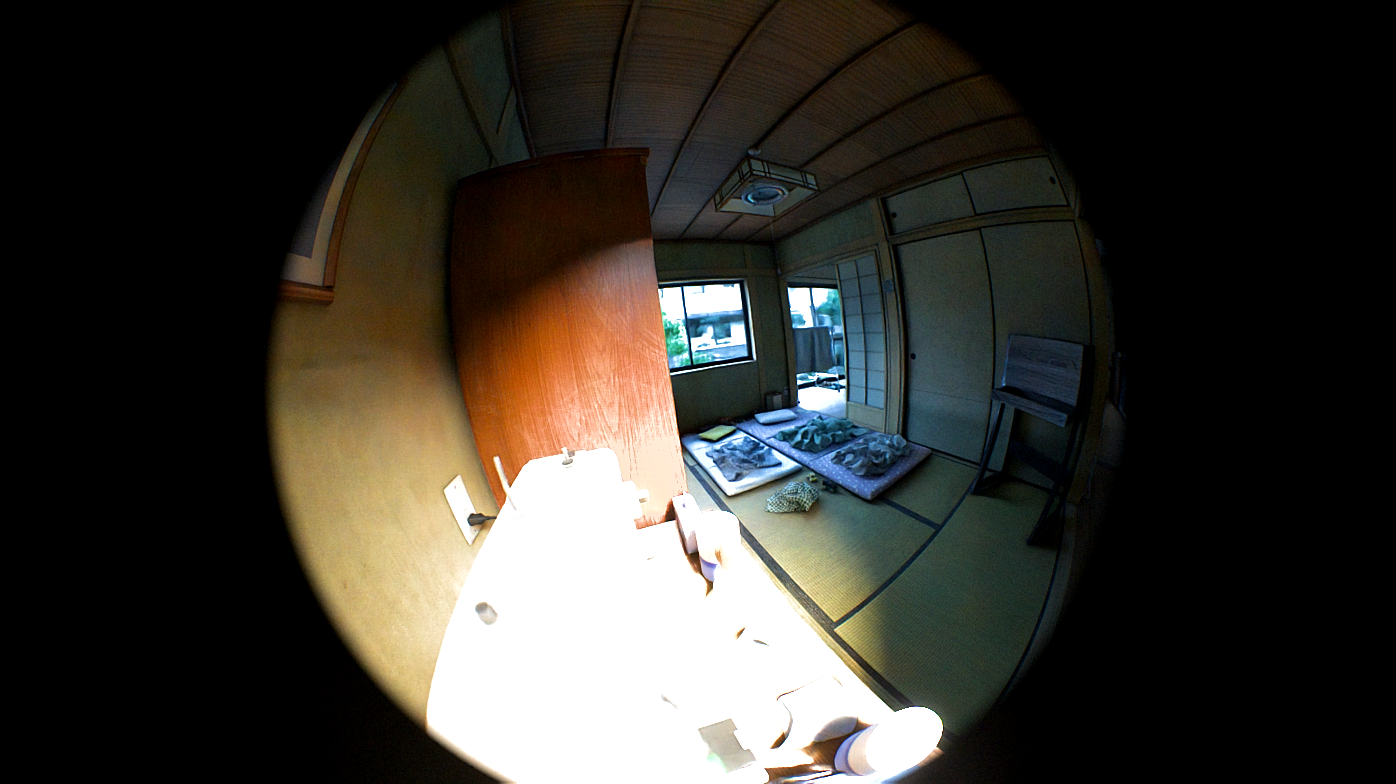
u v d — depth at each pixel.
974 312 1.263
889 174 1.354
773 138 1.165
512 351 0.471
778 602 0.342
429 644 0.113
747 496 1.855
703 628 0.313
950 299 1.443
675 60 0.545
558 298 0.489
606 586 0.124
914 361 1.915
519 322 0.468
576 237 0.479
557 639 0.080
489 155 0.478
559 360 0.508
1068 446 0.388
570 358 0.515
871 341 2.343
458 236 0.379
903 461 1.694
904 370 2.005
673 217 2.325
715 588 0.344
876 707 0.113
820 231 2.540
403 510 0.197
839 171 1.474
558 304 0.491
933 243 1.428
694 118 0.975
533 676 0.056
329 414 0.093
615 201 0.491
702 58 0.542
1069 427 0.522
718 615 0.330
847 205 2.047
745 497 1.847
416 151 0.159
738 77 0.665
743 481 1.987
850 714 0.118
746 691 0.196
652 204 1.986
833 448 2.187
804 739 0.101
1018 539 0.579
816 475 1.954
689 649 0.222
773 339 3.601
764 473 2.028
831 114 0.856
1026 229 0.594
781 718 0.144
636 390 0.571
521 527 0.170
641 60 0.519
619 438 0.572
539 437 0.512
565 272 0.485
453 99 0.170
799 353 3.925
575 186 0.454
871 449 1.924
